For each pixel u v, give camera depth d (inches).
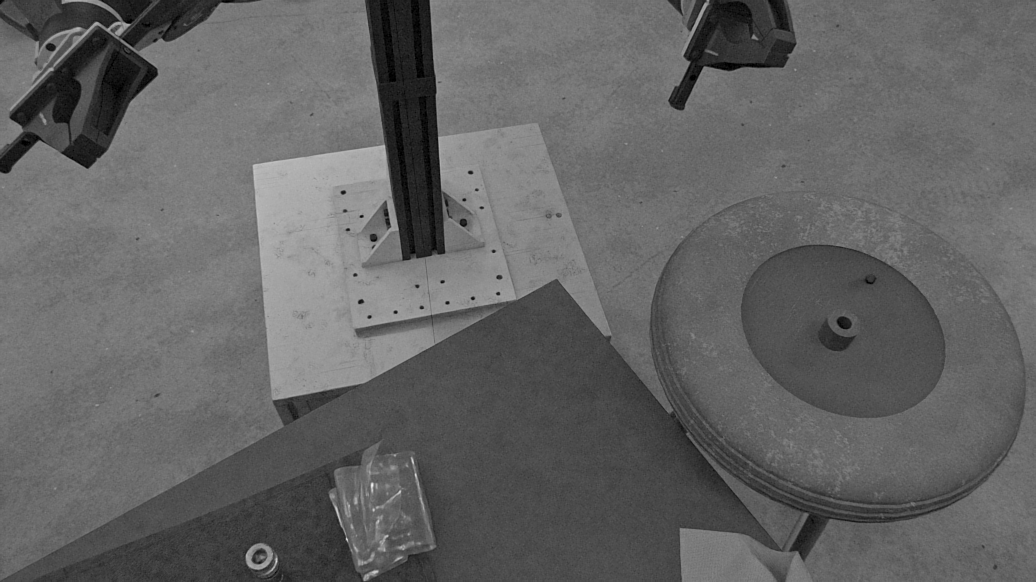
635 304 67.41
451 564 31.42
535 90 80.89
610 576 31.37
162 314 65.35
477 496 32.93
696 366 32.67
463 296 44.63
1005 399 32.25
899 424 31.69
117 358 63.06
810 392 33.32
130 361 62.95
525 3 88.23
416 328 43.87
